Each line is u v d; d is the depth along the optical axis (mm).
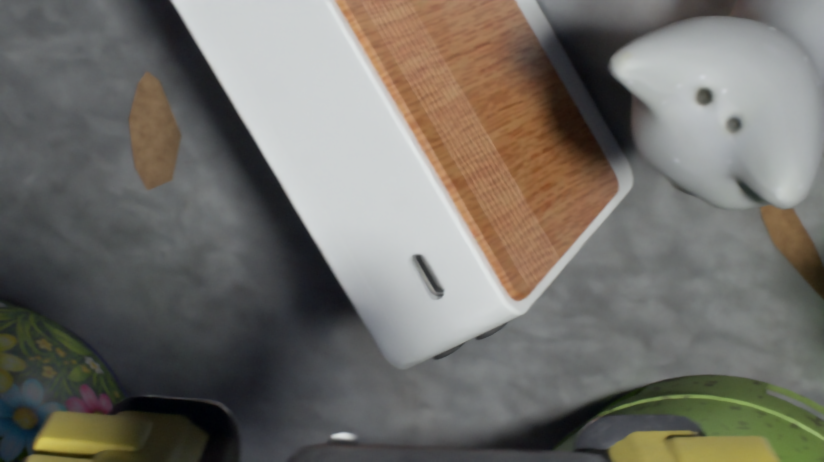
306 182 451
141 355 577
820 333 512
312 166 449
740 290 515
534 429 545
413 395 554
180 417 250
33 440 516
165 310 570
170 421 249
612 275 525
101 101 557
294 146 449
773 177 383
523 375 541
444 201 442
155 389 579
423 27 459
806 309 511
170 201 560
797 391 518
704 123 392
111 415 248
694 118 393
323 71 442
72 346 557
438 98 452
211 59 449
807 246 506
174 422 248
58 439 242
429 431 555
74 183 568
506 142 467
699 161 395
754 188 386
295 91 445
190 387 575
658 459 245
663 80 391
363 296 455
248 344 565
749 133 388
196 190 556
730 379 519
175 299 568
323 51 440
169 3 542
